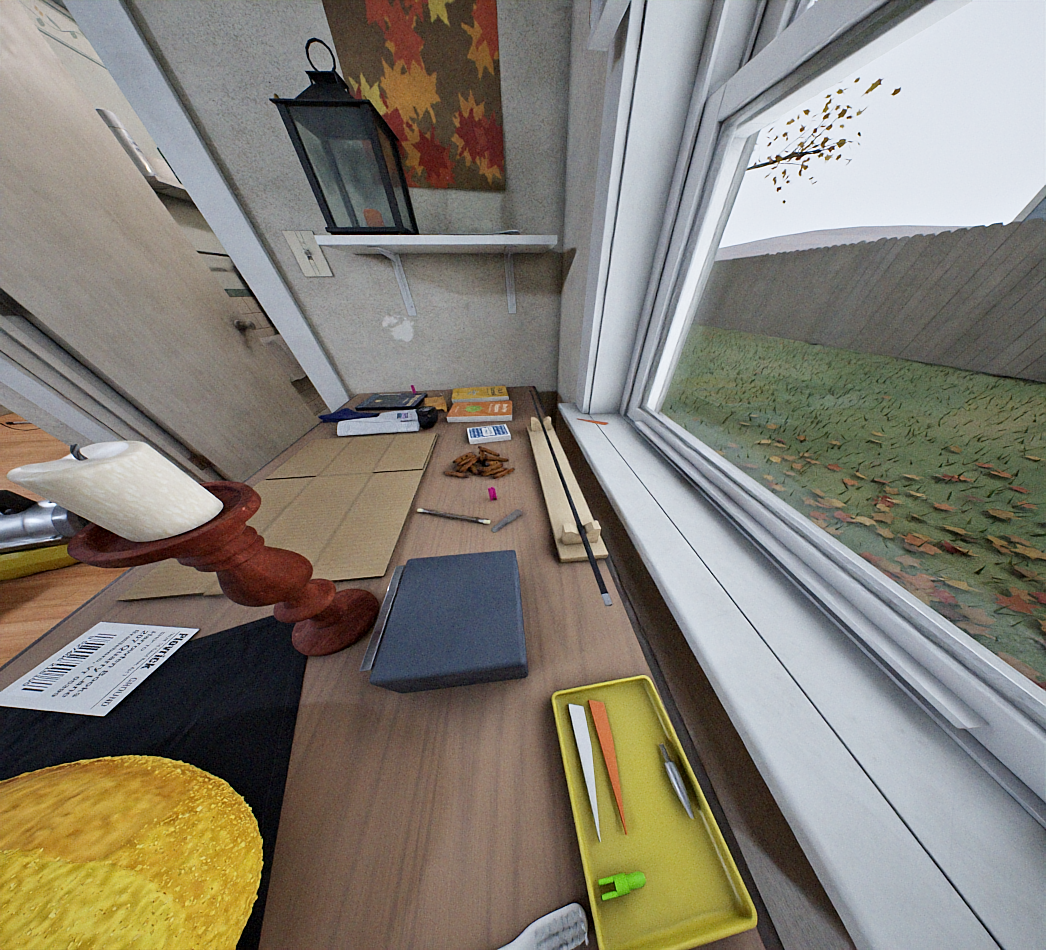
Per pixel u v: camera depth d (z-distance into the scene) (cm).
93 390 99.2
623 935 15.1
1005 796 17.5
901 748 19.4
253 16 50.2
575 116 57.4
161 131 57.1
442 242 61.3
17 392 91.2
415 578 27.1
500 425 69.0
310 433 70.0
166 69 53.1
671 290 47.5
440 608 24.5
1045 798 16.9
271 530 40.7
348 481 51.0
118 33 49.3
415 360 97.1
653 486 45.3
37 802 15.5
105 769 17.7
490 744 21.7
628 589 58.2
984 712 18.8
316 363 92.9
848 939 21.0
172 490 14.5
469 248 68.0
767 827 27.7
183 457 124.0
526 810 18.9
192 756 21.3
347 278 78.7
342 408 84.8
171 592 32.4
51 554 105.6
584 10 47.6
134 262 109.0
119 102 124.0
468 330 91.9
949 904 14.5
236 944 15.1
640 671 25.7
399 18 51.8
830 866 15.5
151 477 13.7
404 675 20.3
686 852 17.3
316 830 18.3
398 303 84.4
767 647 25.0
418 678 20.3
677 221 43.3
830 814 17.0
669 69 34.8
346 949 15.0
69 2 47.0
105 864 13.6
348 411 76.9
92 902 12.7
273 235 70.9
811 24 23.9
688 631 26.6
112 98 121.7
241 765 20.8
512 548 38.1
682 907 15.8
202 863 14.5
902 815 17.0
